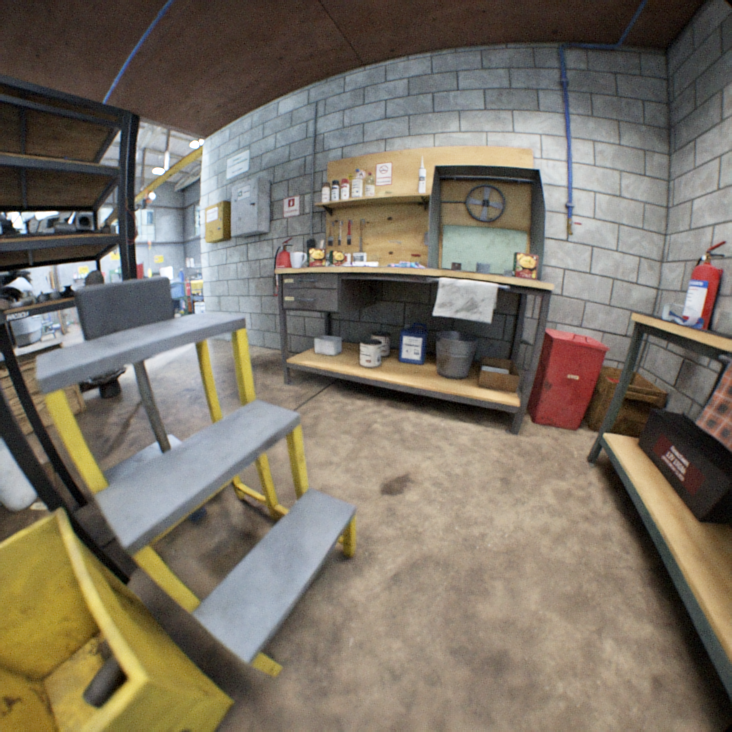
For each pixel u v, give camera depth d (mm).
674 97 551
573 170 1131
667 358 993
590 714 176
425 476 1039
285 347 1822
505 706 245
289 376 1920
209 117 1865
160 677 154
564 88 889
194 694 177
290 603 360
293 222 2184
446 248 1694
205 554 619
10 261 884
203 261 2900
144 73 986
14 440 246
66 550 267
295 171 1998
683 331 458
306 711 266
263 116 1904
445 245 1689
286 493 929
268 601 357
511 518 779
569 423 1280
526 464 1056
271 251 2391
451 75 1189
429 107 1366
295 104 1739
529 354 1698
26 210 945
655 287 1098
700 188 597
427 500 909
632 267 1150
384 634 449
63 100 568
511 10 652
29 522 323
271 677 327
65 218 2364
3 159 452
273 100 1796
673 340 522
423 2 725
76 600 257
